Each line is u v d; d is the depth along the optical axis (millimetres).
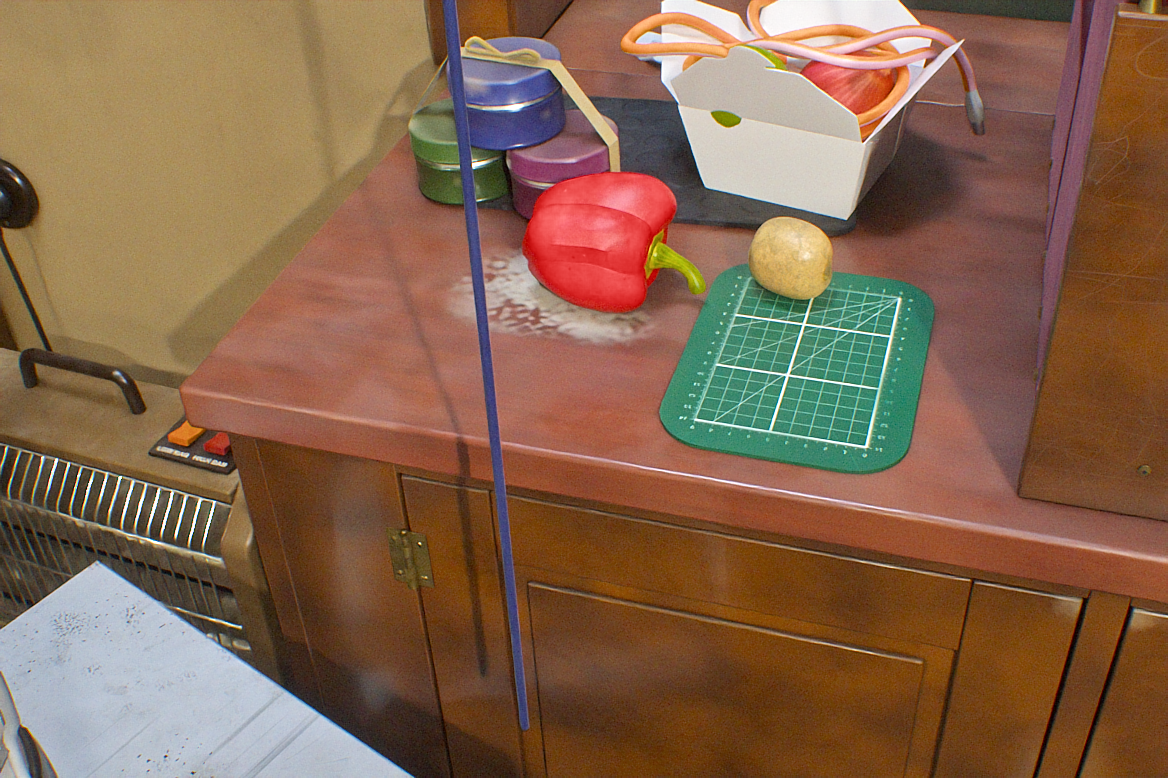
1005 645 692
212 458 1074
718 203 870
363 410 720
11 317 1461
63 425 1124
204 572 1148
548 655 819
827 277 759
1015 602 672
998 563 636
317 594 851
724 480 662
